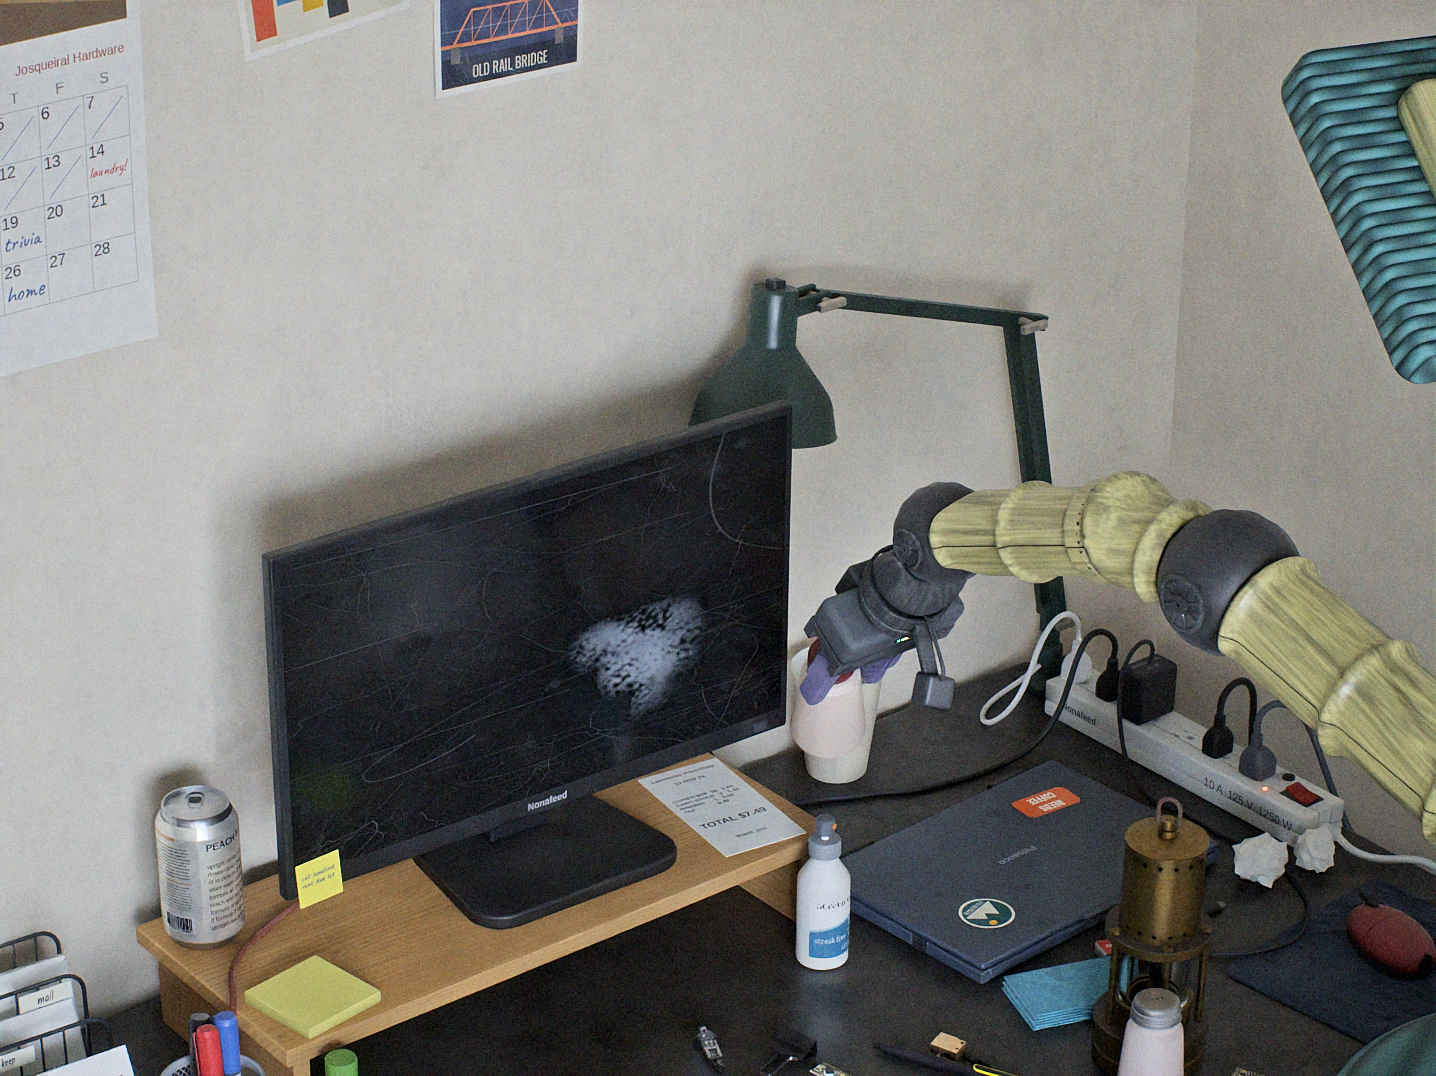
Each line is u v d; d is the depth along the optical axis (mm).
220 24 2653
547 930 2850
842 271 3162
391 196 2814
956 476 3351
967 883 3054
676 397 3086
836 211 3132
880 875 3066
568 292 2966
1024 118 3244
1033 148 3265
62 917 2849
